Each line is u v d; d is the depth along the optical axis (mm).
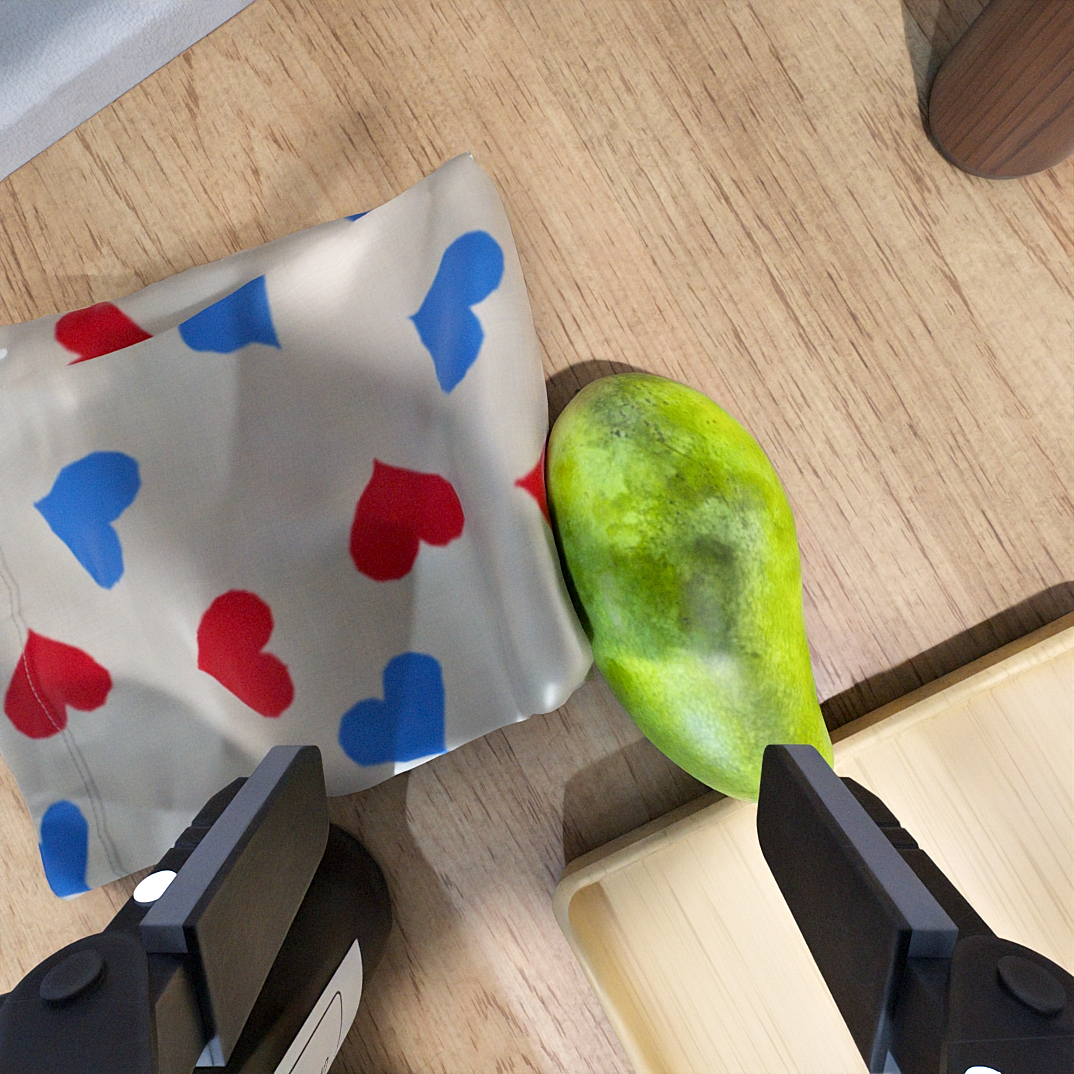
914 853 77
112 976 57
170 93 241
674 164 215
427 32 228
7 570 242
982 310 202
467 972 221
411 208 210
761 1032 202
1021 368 200
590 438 166
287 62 235
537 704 169
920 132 205
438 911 223
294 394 223
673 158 216
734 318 212
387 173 229
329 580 210
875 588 205
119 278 242
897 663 204
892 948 63
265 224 235
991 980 56
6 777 246
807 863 83
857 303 207
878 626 205
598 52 219
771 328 210
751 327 211
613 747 215
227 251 237
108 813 234
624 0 218
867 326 207
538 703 169
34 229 248
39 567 238
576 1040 216
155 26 347
